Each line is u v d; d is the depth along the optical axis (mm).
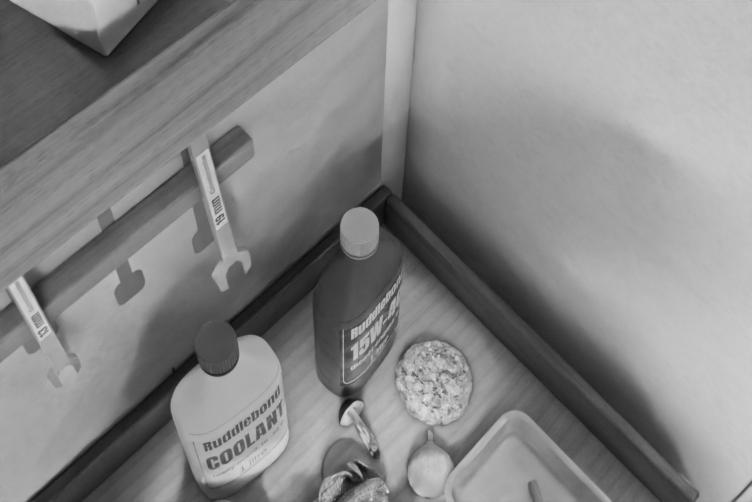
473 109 978
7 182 392
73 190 423
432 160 1103
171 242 835
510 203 1019
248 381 857
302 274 1074
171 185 771
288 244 1011
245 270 869
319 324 943
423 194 1166
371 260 909
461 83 970
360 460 1013
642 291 916
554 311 1068
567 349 1091
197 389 840
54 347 732
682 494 950
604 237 918
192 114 458
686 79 725
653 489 990
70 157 409
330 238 1097
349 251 882
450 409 1026
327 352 976
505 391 1058
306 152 925
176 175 776
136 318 863
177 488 994
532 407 1048
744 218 755
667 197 815
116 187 445
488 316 1077
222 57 450
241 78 471
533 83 876
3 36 485
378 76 948
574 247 968
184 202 773
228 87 467
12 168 395
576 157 885
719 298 832
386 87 1006
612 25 756
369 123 992
